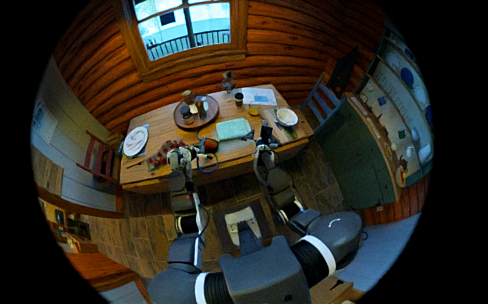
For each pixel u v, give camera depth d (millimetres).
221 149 686
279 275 72
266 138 408
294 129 749
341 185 1097
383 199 438
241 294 57
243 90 958
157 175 608
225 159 658
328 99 1482
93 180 723
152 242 900
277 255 122
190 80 1132
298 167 1373
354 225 93
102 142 735
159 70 883
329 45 956
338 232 105
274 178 338
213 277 105
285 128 753
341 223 119
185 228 261
